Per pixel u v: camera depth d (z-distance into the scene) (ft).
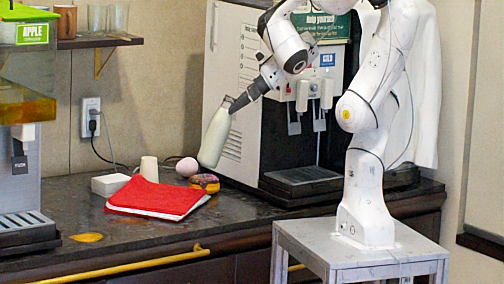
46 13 9.836
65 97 12.515
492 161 12.601
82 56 12.565
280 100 11.751
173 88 13.426
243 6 12.122
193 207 11.526
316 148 12.636
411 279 13.351
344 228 10.593
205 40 12.718
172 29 13.274
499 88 12.442
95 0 12.549
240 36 12.200
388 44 10.173
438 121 12.860
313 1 10.698
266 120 12.107
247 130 12.227
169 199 11.636
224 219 11.385
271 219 11.588
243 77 12.211
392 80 10.296
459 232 13.217
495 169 12.574
